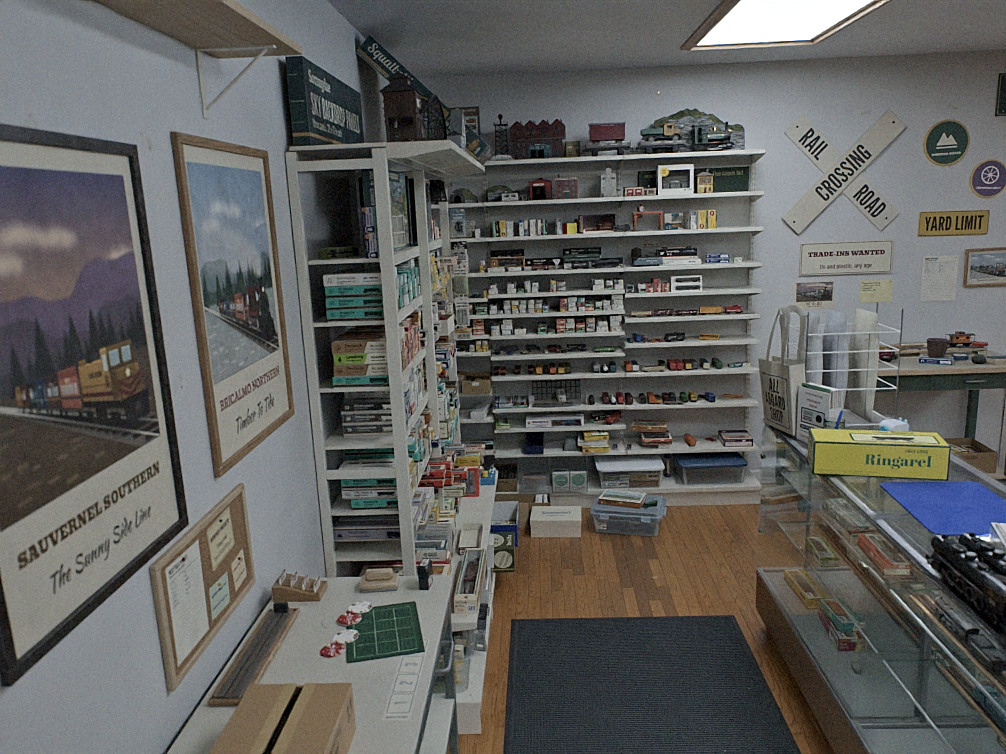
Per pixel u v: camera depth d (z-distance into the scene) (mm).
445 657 2150
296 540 2360
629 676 3077
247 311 2005
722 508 4731
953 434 5027
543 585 3859
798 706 2863
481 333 4745
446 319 3707
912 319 4876
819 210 4729
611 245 4840
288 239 2373
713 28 3620
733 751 2635
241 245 1979
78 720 1245
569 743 2707
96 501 1304
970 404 4912
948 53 4534
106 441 1339
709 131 4466
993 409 4982
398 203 2925
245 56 1862
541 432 5047
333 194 2919
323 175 2789
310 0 2693
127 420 1409
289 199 2395
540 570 4020
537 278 4901
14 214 1121
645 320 4670
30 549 1133
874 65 4562
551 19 3348
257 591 2030
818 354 2924
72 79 1283
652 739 2712
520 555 4203
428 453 3193
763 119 4649
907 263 4802
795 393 2898
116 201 1395
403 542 2618
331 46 2958
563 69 4579
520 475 5091
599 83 4638
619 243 4823
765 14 3402
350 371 2524
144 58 1524
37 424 1158
